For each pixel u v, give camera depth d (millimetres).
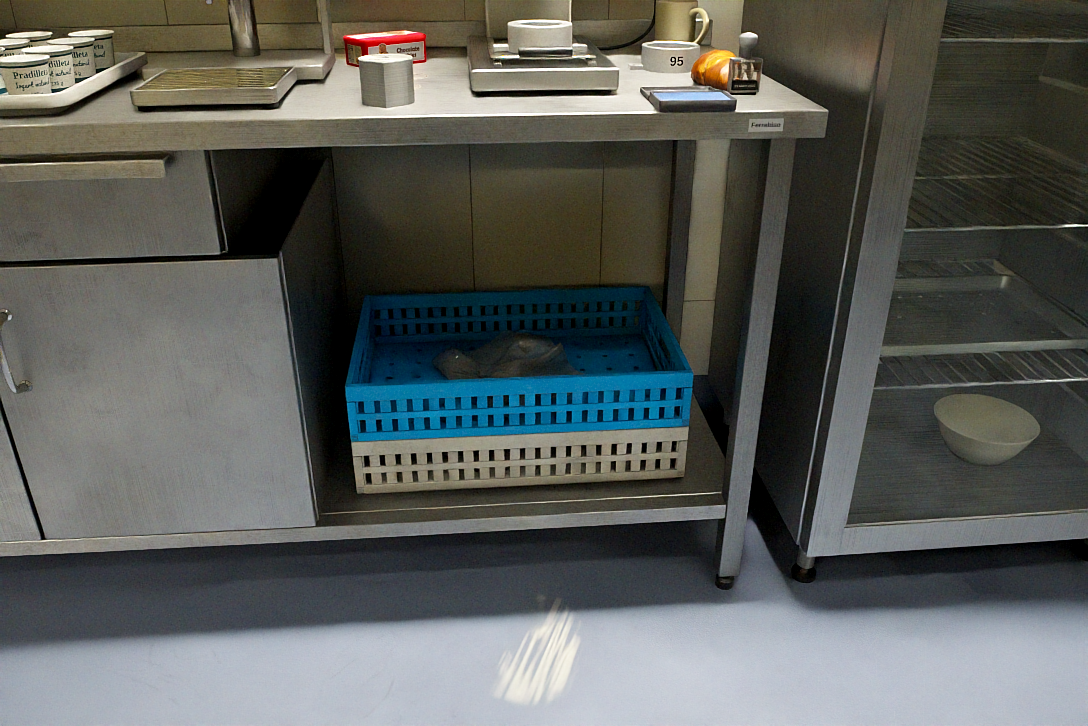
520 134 1229
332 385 1769
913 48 1189
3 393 1366
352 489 1638
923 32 1181
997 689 1476
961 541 1605
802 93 1505
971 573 1735
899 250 1330
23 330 1322
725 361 2028
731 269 1953
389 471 1593
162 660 1528
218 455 1452
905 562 1765
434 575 1729
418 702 1452
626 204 1991
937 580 1718
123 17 1718
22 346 1334
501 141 1231
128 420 1408
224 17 1736
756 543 1818
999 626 1606
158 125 1178
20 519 1473
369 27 1745
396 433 1557
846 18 1321
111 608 1640
